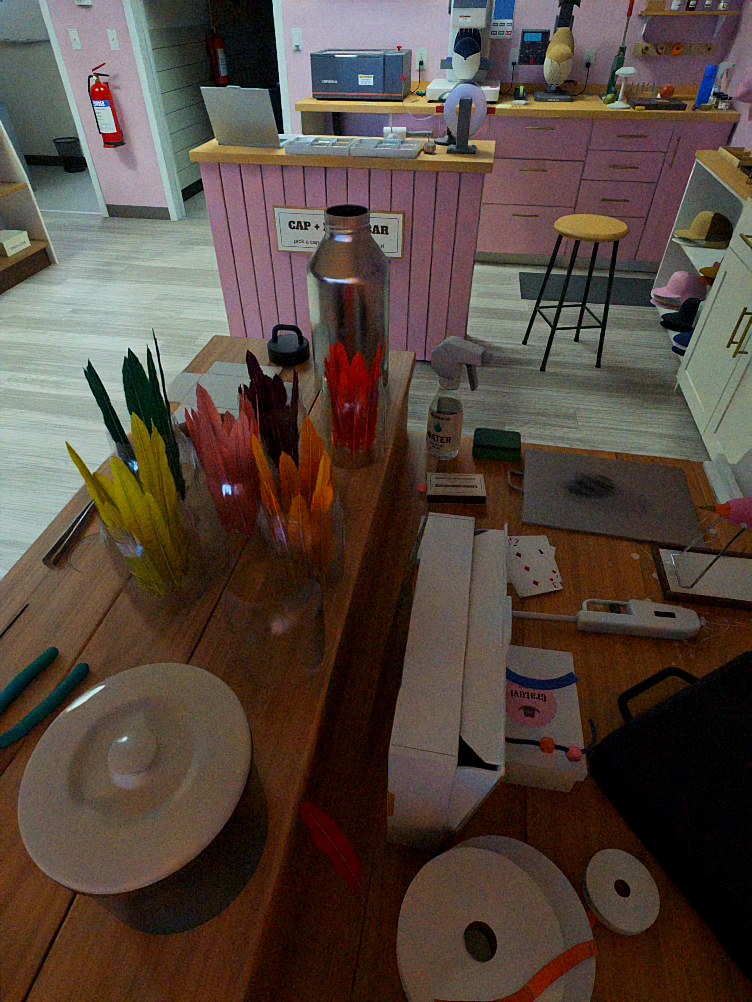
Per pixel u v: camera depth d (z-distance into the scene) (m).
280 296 2.802
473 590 0.524
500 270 3.871
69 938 0.356
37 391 2.715
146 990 0.338
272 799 0.417
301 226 2.551
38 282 3.743
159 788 0.309
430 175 2.327
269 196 2.500
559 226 2.519
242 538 0.617
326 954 0.476
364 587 0.721
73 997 0.335
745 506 0.678
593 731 0.559
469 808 0.457
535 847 0.535
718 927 0.472
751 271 2.045
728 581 0.762
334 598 0.556
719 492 0.894
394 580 0.779
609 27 3.465
